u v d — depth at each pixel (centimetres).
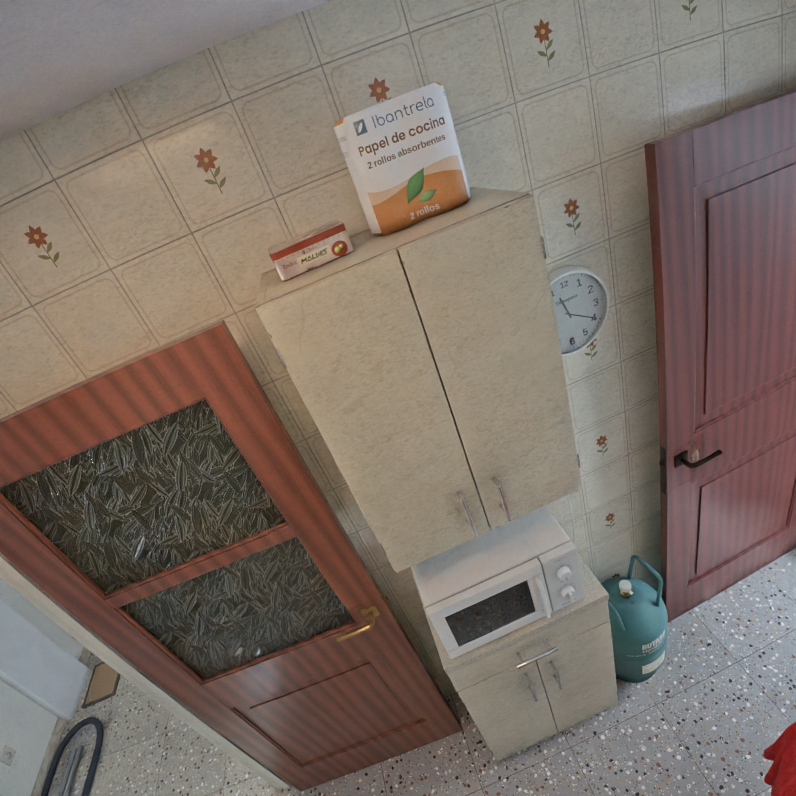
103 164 87.5
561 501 163.9
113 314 100.9
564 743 176.5
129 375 92.2
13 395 103.3
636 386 147.3
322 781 191.2
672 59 102.9
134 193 91.2
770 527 189.0
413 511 107.7
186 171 91.7
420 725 183.1
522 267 85.9
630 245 123.3
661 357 128.6
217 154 91.7
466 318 88.1
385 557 155.9
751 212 113.8
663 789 153.3
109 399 93.7
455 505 110.0
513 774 173.6
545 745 178.2
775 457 166.2
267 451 107.3
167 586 120.8
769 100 100.8
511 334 92.0
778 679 166.9
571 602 132.2
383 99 94.1
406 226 91.0
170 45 73.4
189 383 95.7
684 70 104.7
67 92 73.2
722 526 176.8
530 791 167.1
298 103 90.9
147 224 94.4
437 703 177.1
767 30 104.1
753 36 104.2
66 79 67.6
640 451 162.0
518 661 139.0
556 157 107.9
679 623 198.3
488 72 96.1
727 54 105.0
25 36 49.0
